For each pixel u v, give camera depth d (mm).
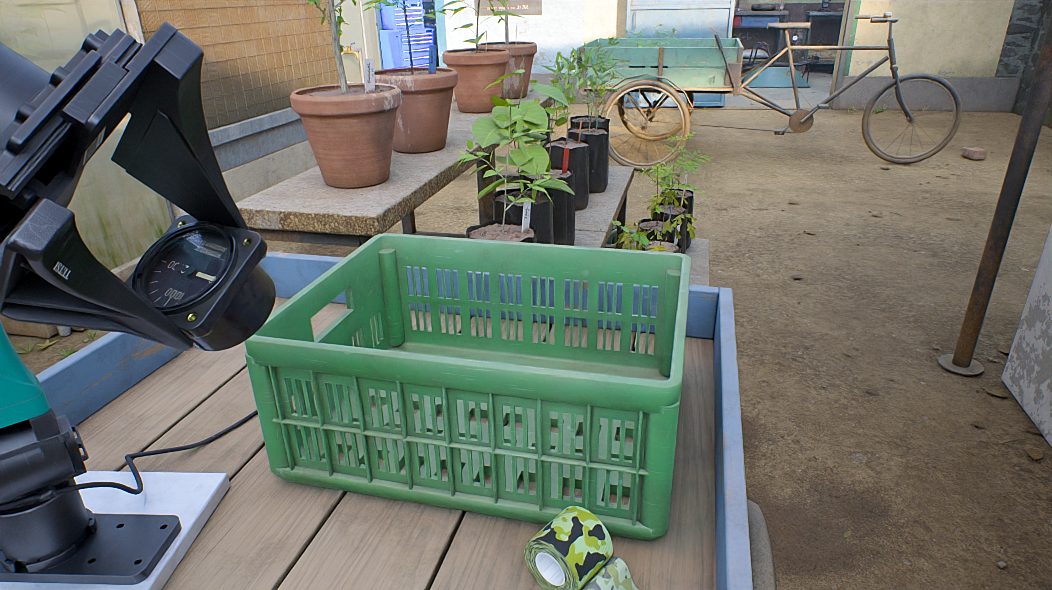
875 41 6717
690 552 592
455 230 3738
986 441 1947
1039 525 1639
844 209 3957
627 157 5262
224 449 739
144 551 568
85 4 2601
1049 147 5305
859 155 5181
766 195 4243
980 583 1489
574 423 568
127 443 751
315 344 599
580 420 755
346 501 660
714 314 929
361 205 1158
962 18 6463
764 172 4770
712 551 593
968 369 2286
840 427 2020
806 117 4845
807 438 1974
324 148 1216
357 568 583
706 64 4523
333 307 1067
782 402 2146
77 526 569
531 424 750
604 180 2116
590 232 1790
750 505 918
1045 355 1977
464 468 683
